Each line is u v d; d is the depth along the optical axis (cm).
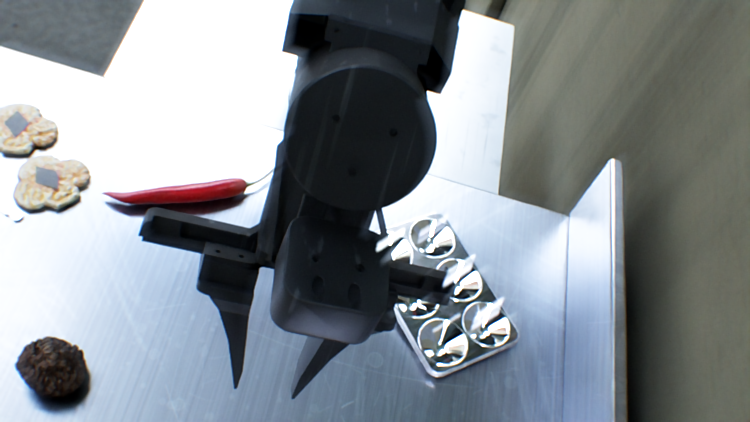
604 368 56.0
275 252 41.8
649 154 71.2
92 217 61.3
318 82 32.5
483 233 69.2
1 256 57.8
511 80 136.1
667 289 60.8
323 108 32.9
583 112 92.9
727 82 60.8
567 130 97.0
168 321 58.0
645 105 75.3
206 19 85.7
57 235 59.8
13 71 67.2
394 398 58.8
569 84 101.7
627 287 67.8
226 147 67.9
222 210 64.3
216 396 55.8
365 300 35.2
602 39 93.7
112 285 58.6
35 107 65.0
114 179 63.6
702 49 66.7
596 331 59.2
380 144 33.6
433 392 59.8
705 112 62.9
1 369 53.4
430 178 71.3
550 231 71.1
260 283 61.5
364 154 33.7
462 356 60.8
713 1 67.2
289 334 59.7
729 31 62.8
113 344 56.1
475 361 61.0
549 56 115.6
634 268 67.5
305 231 36.6
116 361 55.5
